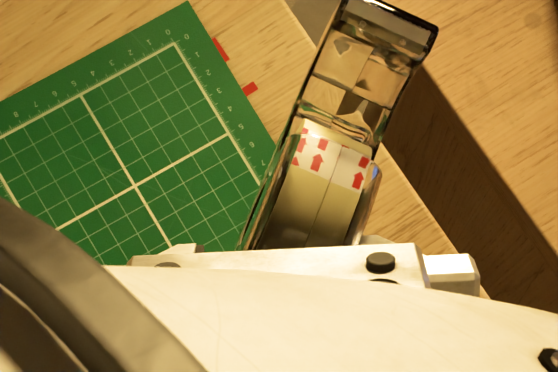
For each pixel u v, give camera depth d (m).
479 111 0.669
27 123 0.522
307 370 0.074
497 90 0.671
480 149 0.666
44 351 0.063
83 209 0.516
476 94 0.671
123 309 0.058
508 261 0.772
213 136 0.523
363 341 0.082
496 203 0.726
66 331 0.059
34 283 0.060
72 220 0.515
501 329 0.097
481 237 0.795
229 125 0.525
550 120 0.669
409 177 0.869
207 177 0.520
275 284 0.089
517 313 0.104
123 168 0.520
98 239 0.514
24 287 0.062
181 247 0.290
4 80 0.528
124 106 0.525
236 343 0.074
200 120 0.525
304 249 0.239
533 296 0.768
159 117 0.524
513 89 0.672
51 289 0.059
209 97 0.527
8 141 0.520
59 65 0.530
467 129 0.668
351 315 0.087
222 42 0.534
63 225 0.514
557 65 0.675
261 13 0.537
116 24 0.534
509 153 0.665
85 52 0.532
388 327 0.087
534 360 0.093
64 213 0.515
